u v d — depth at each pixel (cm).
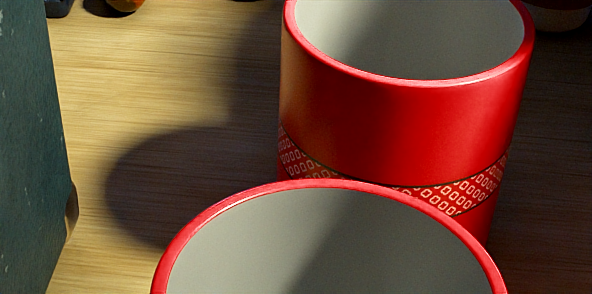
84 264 34.7
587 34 46.5
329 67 27.5
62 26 46.9
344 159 29.3
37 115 28.9
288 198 23.6
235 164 38.9
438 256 23.1
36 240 30.0
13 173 27.2
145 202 37.2
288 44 29.0
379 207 23.5
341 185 23.5
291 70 29.3
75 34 46.3
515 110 29.4
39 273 30.6
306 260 25.2
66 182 32.7
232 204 23.0
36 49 28.1
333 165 29.7
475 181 29.9
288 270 25.4
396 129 27.8
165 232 35.9
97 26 46.9
